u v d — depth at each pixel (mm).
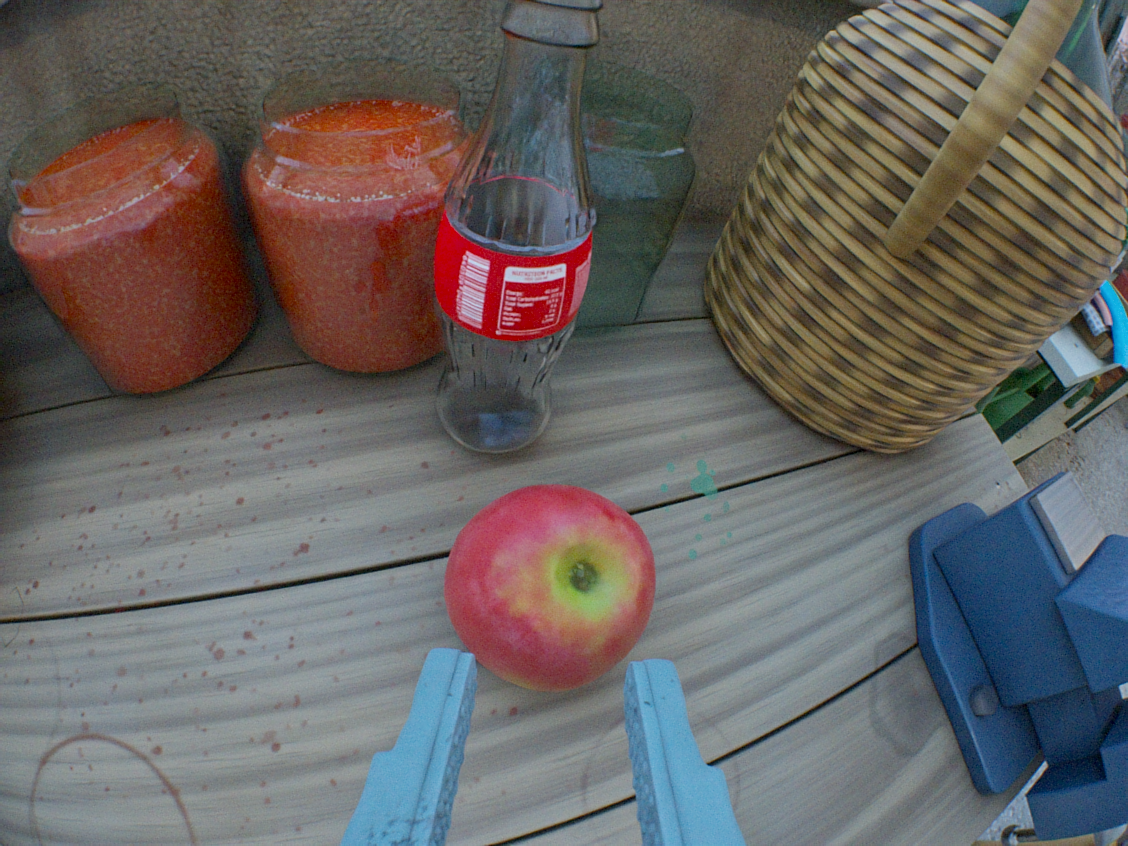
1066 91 118
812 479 252
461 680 104
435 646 175
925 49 143
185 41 172
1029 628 171
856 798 164
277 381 222
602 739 167
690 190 365
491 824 143
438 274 153
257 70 202
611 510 151
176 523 176
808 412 258
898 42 152
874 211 179
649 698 102
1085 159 123
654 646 190
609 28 243
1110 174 125
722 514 230
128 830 108
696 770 82
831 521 239
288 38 195
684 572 210
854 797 164
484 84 253
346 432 216
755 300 253
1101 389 1266
